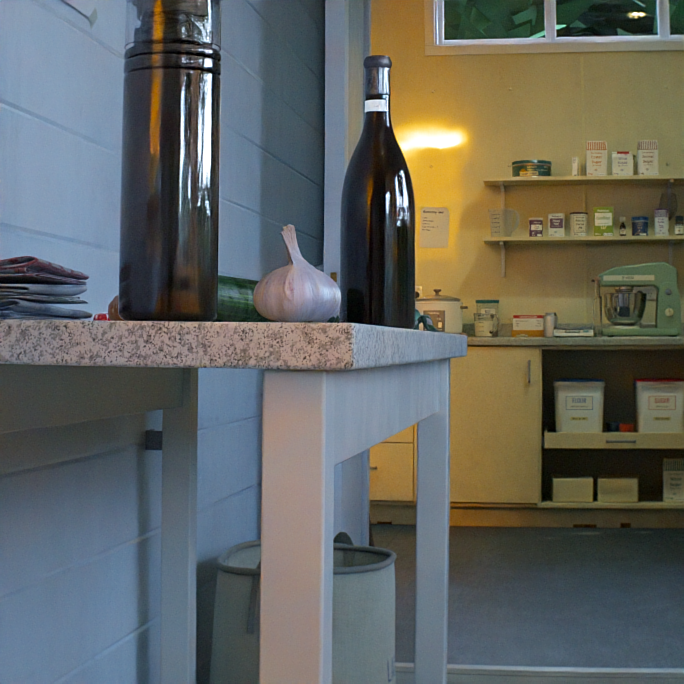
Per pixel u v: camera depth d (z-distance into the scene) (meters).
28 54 1.691
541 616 4.332
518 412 6.541
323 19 3.827
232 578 2.239
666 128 7.111
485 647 3.885
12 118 1.639
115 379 1.776
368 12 3.717
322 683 0.948
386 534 6.309
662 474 6.908
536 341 6.545
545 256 7.169
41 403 1.520
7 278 1.096
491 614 4.380
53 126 1.781
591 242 7.065
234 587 2.233
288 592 0.958
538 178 6.976
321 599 0.953
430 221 7.308
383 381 1.381
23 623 1.634
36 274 1.075
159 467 2.217
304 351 0.956
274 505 0.967
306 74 3.557
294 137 3.384
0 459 1.585
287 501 0.965
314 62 3.672
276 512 0.966
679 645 3.836
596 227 6.939
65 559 1.784
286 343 0.959
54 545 1.747
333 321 1.953
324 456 0.965
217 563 2.286
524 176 7.014
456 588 4.873
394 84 7.428
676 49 7.128
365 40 3.710
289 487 0.966
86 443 1.878
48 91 1.758
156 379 1.957
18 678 1.611
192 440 2.094
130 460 2.068
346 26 2.966
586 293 7.103
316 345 0.955
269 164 3.089
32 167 1.701
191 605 2.070
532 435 6.516
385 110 1.518
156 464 2.201
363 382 1.242
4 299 1.054
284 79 3.272
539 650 3.831
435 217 7.305
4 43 1.617
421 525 2.001
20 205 1.662
